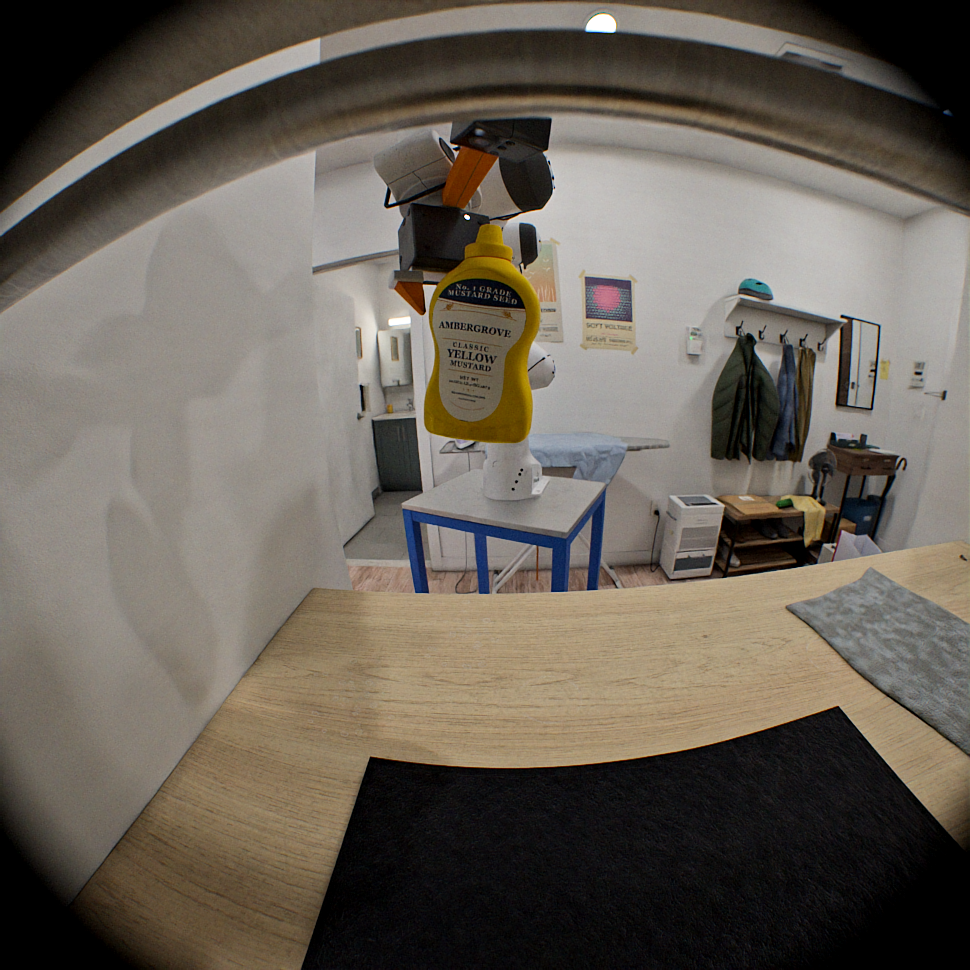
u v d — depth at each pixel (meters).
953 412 0.481
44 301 0.131
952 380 0.473
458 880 0.165
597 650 0.411
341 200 1.648
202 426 0.324
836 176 1.185
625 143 1.413
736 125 0.057
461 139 0.191
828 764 0.190
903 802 0.138
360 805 0.221
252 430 0.420
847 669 0.283
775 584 0.480
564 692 0.353
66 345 0.153
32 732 0.114
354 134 0.068
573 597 0.525
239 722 0.288
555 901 0.148
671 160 1.457
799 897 0.113
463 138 0.189
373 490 3.863
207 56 0.059
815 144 0.055
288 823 0.196
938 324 1.291
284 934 0.119
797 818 0.160
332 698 0.343
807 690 0.277
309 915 0.133
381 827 0.203
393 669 0.395
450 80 0.055
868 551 1.370
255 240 0.360
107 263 0.171
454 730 0.311
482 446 1.875
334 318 2.471
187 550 0.299
